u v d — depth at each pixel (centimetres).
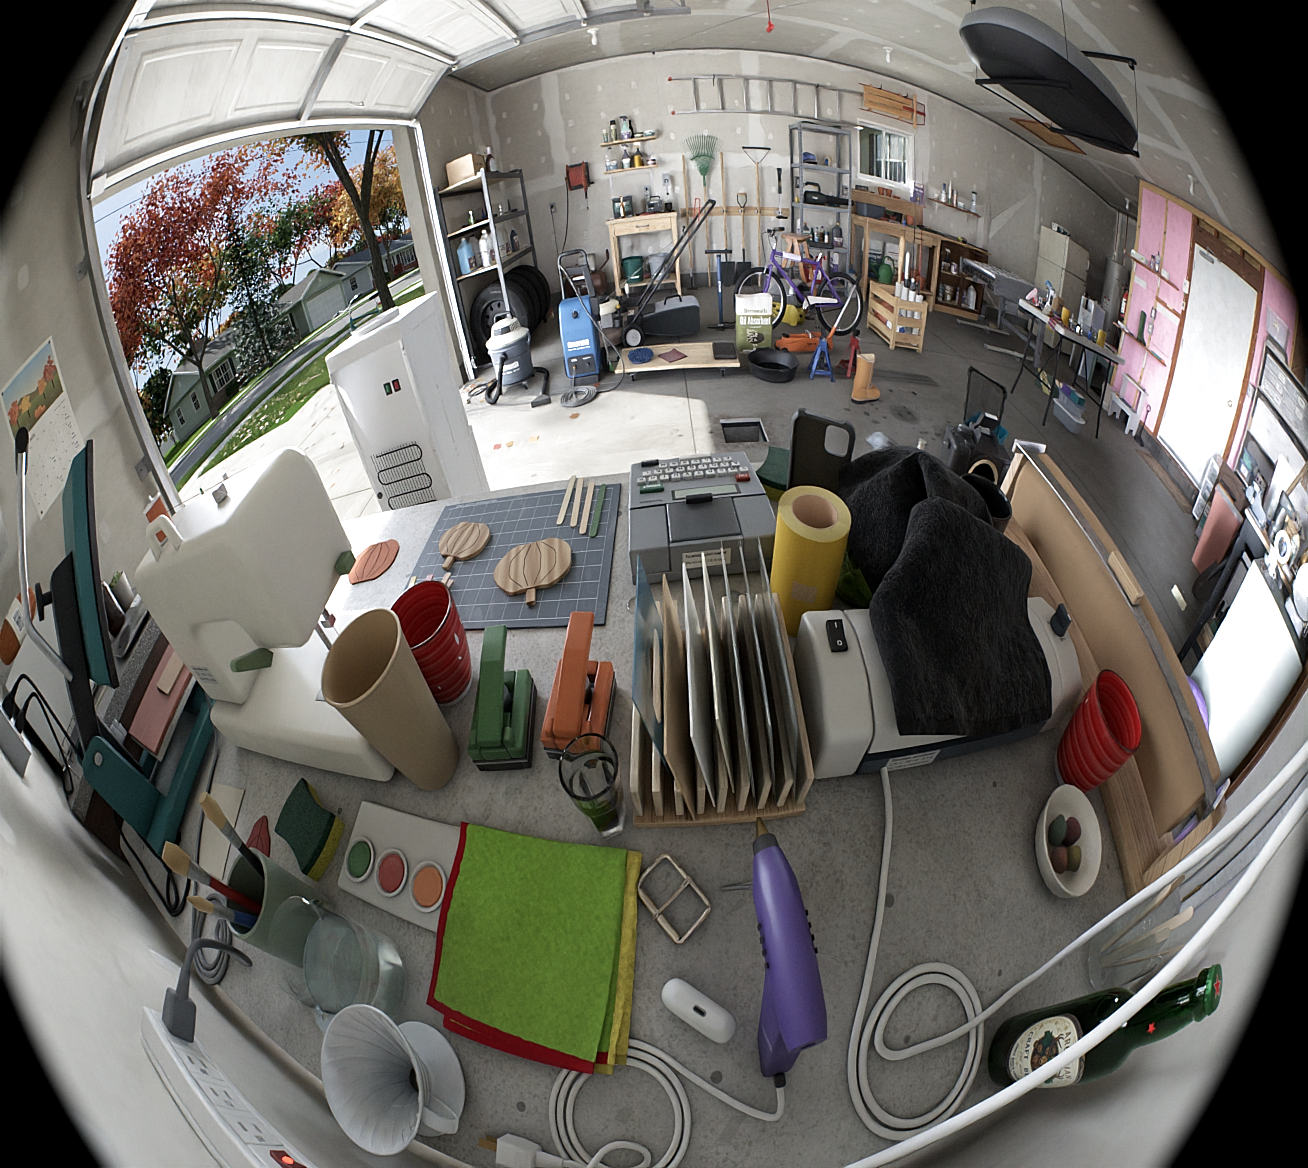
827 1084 19.1
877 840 30.2
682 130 356.6
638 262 428.1
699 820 33.4
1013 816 27.0
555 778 38.6
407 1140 13.3
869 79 273.6
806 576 39.6
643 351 287.9
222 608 26.2
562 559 56.5
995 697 27.8
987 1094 13.0
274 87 71.2
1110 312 289.6
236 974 22.8
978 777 30.6
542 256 455.7
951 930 23.3
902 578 30.9
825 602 41.6
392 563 63.7
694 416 241.4
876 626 32.0
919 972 21.9
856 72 272.6
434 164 253.8
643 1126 19.4
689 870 31.9
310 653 42.6
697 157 375.9
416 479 124.7
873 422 221.6
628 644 47.5
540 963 27.2
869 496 40.0
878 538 39.3
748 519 50.2
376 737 30.3
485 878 31.8
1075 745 24.1
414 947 28.6
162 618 28.2
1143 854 15.4
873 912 26.6
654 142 367.8
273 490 25.7
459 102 270.3
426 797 38.1
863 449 203.6
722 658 42.0
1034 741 30.5
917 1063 17.7
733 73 305.6
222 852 31.9
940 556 30.1
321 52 79.9
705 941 28.1
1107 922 10.6
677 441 224.7
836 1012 22.5
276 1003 22.3
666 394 265.6
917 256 398.3
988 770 30.6
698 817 33.5
